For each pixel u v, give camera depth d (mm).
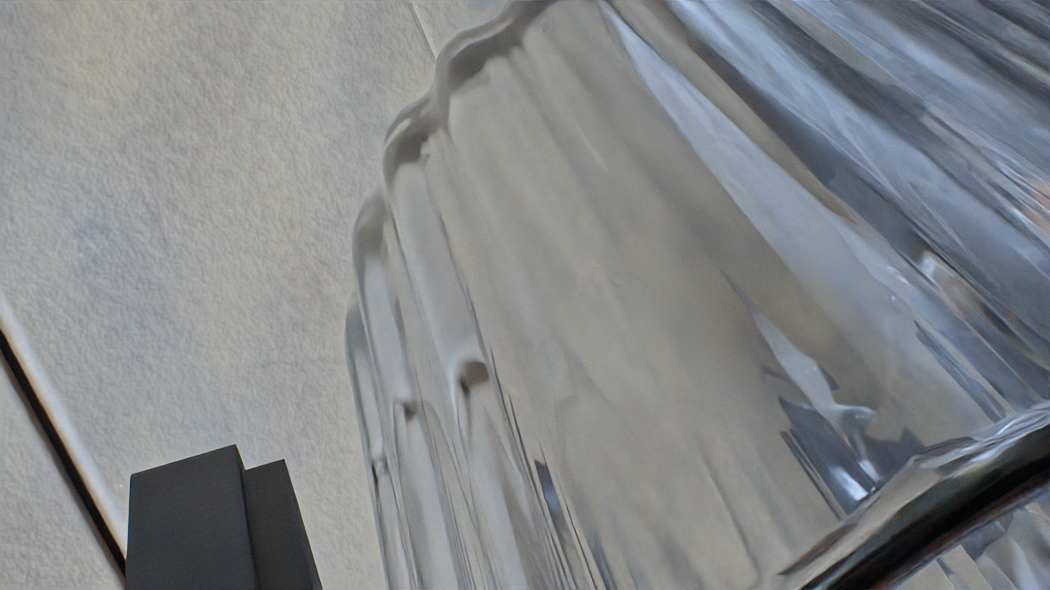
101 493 222
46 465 218
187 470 87
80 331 218
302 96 230
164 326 223
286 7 227
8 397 214
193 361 226
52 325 216
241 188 227
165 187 222
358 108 234
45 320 216
